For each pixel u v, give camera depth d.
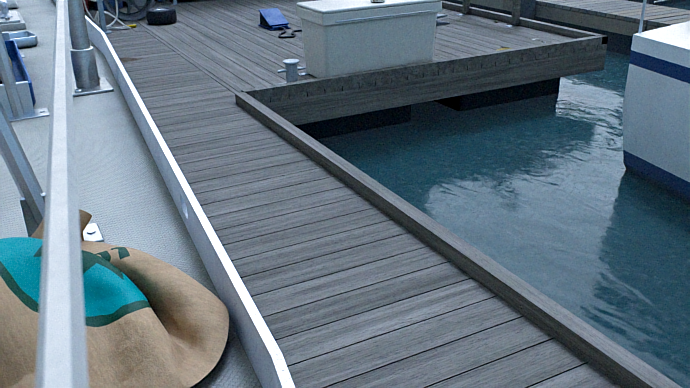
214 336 0.416
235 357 0.424
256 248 2.851
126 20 8.016
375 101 5.332
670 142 4.229
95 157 0.751
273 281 2.608
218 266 0.467
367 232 2.959
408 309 2.414
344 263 2.720
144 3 8.972
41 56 1.227
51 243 0.111
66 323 0.090
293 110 5.031
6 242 0.422
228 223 3.071
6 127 0.521
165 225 0.594
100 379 0.391
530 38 6.559
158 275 0.437
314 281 2.601
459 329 2.299
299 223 3.054
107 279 0.424
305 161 3.745
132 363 0.396
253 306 0.403
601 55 6.286
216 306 0.433
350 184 3.399
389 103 5.399
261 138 4.108
